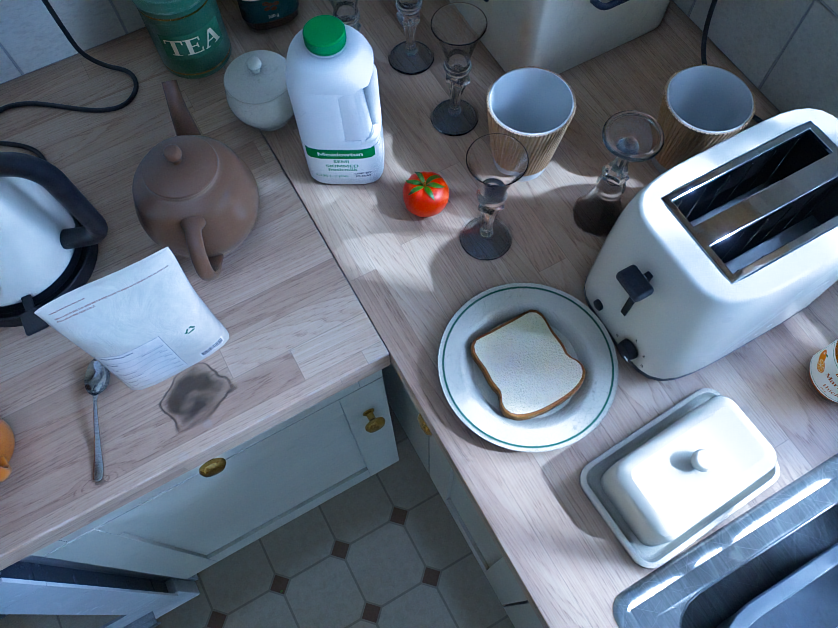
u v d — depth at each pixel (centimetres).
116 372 71.1
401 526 159.6
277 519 139.1
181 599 144.3
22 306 79.8
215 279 83.6
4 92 95.5
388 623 151.5
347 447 123.1
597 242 85.0
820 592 84.2
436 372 78.6
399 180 88.9
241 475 105.4
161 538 111.5
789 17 84.3
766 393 77.1
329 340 80.3
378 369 82.2
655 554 69.8
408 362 79.1
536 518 72.1
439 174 89.2
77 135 92.4
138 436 76.0
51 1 90.0
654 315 68.0
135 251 85.3
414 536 158.7
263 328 81.0
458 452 74.9
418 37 98.5
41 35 93.1
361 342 80.1
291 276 83.6
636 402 76.9
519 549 70.9
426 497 162.1
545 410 74.8
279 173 89.6
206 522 117.1
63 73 96.7
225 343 80.3
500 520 72.0
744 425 69.1
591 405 75.0
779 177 74.5
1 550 71.5
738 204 64.6
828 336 79.7
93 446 75.7
